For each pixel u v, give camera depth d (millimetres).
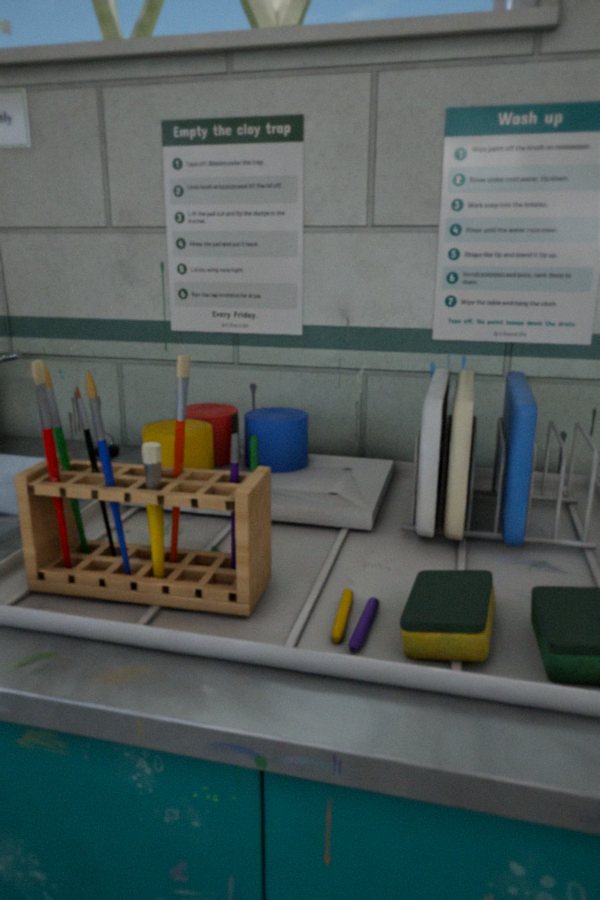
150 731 468
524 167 864
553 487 913
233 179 958
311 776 445
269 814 490
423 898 477
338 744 437
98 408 556
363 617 564
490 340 934
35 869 569
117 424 1116
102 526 777
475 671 510
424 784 425
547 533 764
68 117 992
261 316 1004
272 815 489
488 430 970
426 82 866
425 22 830
